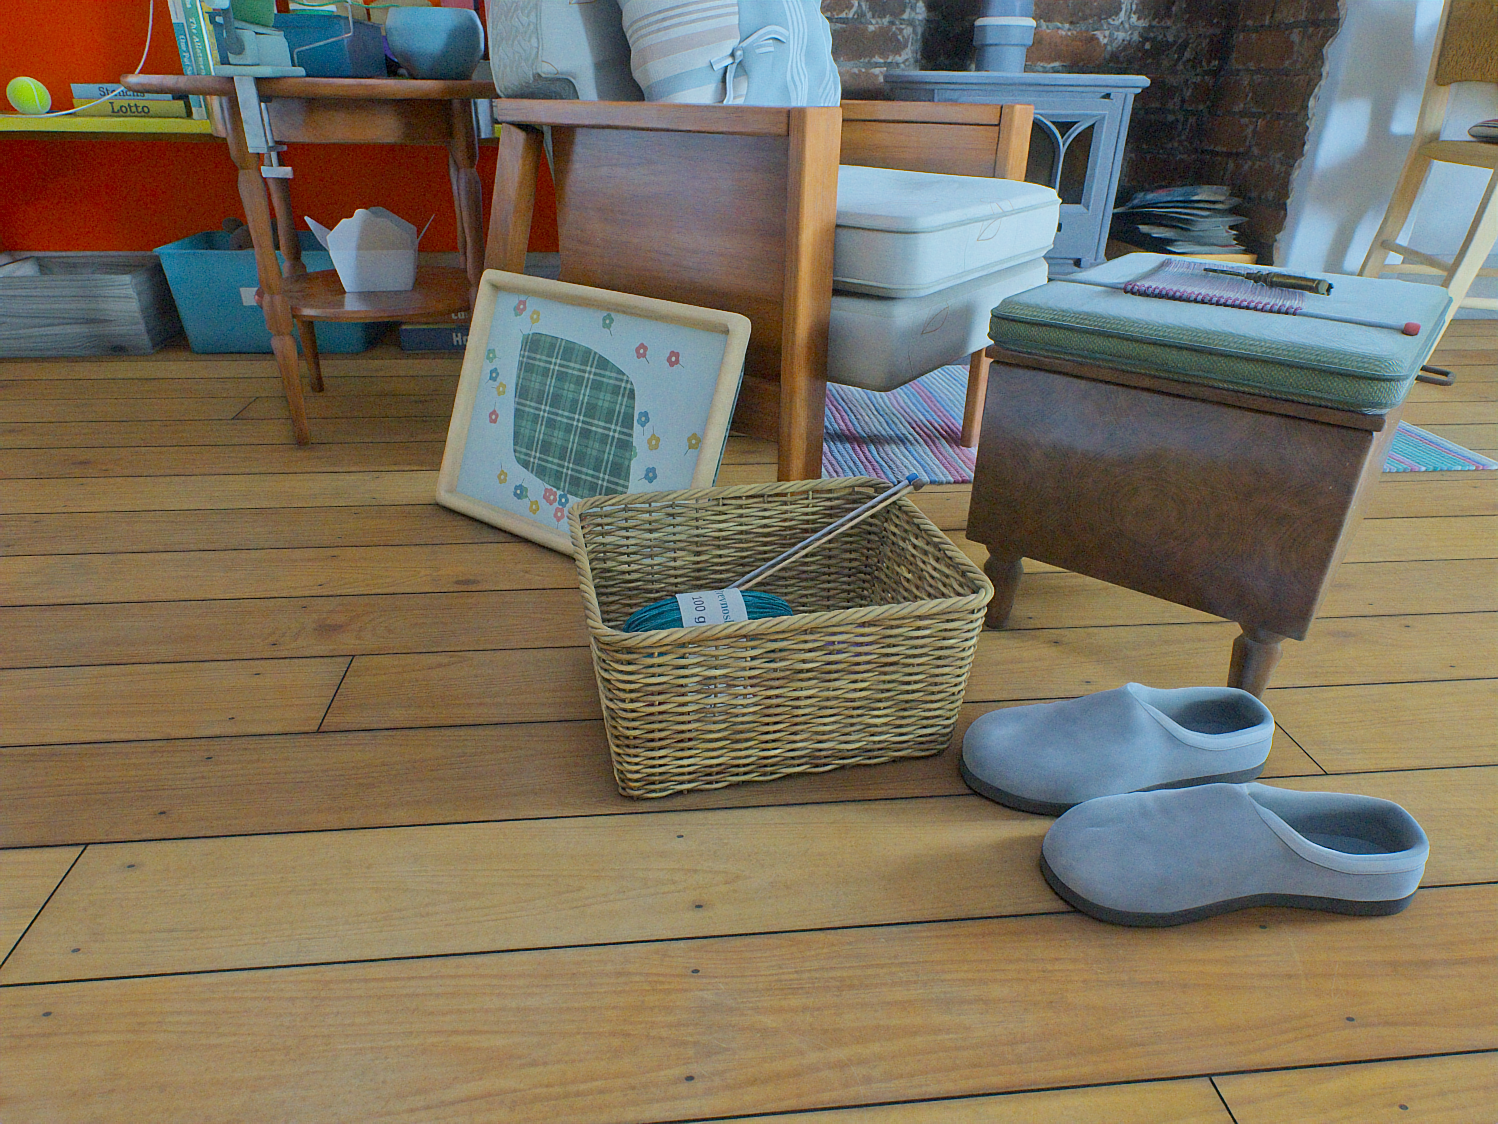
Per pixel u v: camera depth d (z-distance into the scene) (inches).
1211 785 27.30
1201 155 92.47
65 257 81.20
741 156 40.22
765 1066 22.22
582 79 45.46
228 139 50.44
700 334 41.80
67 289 73.53
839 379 42.21
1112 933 25.91
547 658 37.65
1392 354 28.06
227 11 43.18
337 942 25.16
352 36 51.85
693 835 28.97
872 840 28.92
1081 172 80.61
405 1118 20.96
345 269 58.58
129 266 82.19
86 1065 21.94
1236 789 26.68
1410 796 31.18
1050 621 40.99
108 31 75.73
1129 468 33.34
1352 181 77.81
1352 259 80.86
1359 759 32.87
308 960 24.64
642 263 45.60
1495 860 28.64
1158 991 24.26
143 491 51.86
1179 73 89.33
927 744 31.94
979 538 38.12
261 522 48.56
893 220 38.55
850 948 25.30
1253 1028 23.36
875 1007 23.69
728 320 40.16
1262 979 24.65
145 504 50.31
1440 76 69.57
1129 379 32.12
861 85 86.95
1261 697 36.13
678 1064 22.23
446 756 32.11
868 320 40.16
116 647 37.82
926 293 40.48
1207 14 87.22
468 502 48.99
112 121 67.97
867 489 53.99
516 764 31.81
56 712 33.93
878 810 30.12
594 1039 22.76
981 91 74.15
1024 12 78.70
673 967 24.65
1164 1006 23.87
